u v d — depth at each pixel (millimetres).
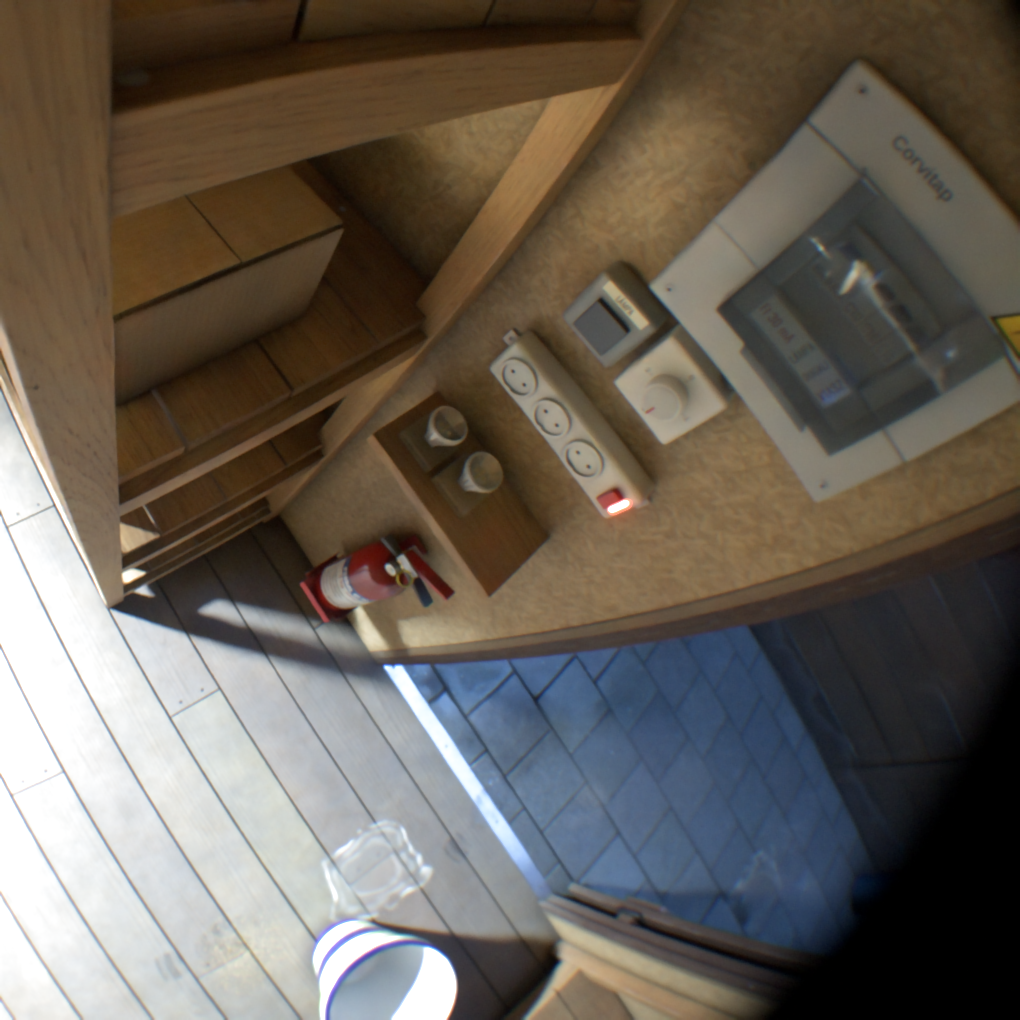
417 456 627
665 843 838
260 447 926
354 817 959
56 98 124
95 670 1129
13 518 1312
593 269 431
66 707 1074
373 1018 589
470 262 515
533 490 588
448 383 669
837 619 889
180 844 916
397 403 781
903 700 651
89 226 168
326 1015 544
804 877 655
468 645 807
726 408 343
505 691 1129
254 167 193
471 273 519
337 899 845
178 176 177
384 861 896
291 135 188
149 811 955
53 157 139
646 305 372
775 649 1093
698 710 1052
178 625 1204
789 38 210
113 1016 662
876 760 693
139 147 157
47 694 1086
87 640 1166
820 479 233
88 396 262
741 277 262
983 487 144
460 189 539
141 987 710
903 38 142
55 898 820
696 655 1151
